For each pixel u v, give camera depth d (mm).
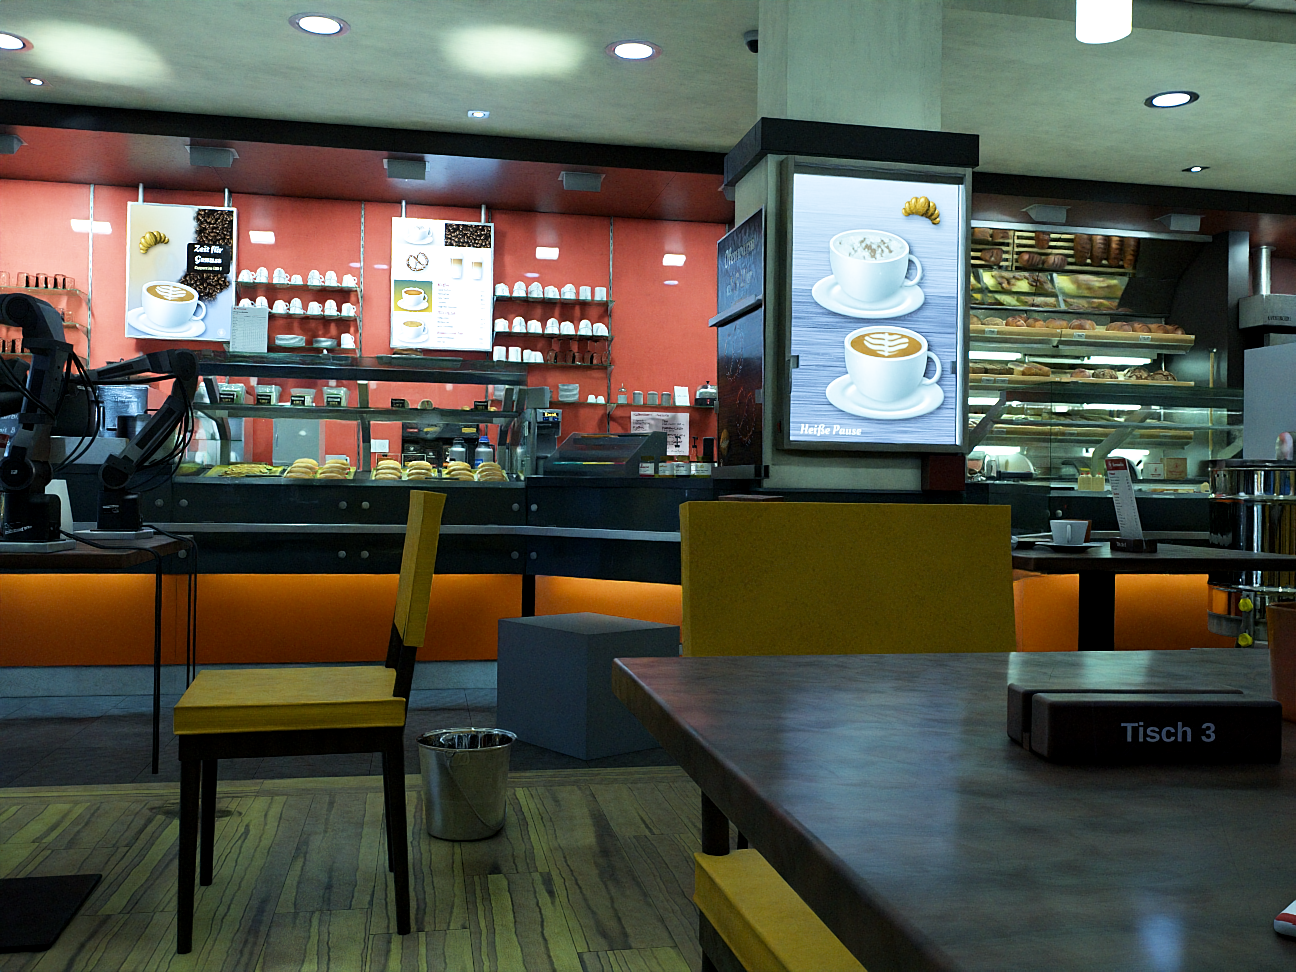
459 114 6310
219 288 7443
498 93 5960
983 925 349
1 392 2388
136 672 4653
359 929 2251
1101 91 5790
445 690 4859
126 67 5668
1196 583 5575
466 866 2632
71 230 7400
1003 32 5065
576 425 8031
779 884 1209
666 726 684
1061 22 4948
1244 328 8178
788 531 1372
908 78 4389
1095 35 2769
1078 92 5809
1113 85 5702
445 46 5330
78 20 5094
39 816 2966
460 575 4888
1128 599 5503
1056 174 7313
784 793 496
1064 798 495
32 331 2012
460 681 4905
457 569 4766
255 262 7619
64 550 2062
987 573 1426
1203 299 8473
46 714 4241
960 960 323
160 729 4019
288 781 3350
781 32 4372
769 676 804
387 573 4711
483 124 6479
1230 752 568
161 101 6170
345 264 7732
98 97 6122
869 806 478
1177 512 5420
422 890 2472
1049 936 341
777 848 471
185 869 2123
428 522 2231
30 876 2521
